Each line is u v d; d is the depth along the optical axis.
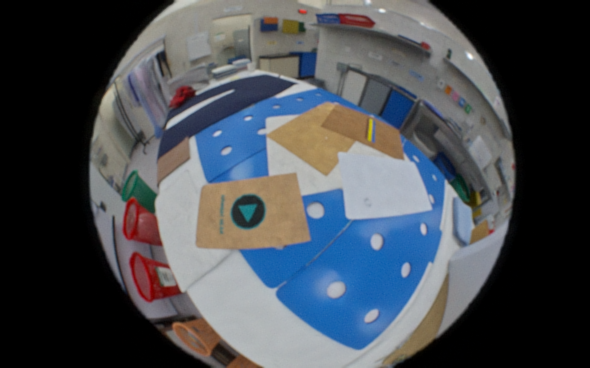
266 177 0.242
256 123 0.346
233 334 0.070
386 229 0.195
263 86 0.547
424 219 0.202
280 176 0.244
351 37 1.133
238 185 0.228
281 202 0.216
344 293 0.135
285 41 2.306
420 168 0.293
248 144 0.295
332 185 0.242
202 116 0.385
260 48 2.127
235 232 0.179
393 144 0.336
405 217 0.208
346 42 1.254
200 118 0.377
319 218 0.206
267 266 0.156
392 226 0.198
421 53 0.592
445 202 0.233
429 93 0.878
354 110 0.432
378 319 0.092
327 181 0.246
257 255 0.165
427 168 0.297
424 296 0.096
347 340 0.072
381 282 0.139
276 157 0.273
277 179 0.240
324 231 0.194
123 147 0.907
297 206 0.215
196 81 0.577
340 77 1.731
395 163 0.288
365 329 0.083
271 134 0.314
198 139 0.304
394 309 0.098
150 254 0.500
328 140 0.312
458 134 0.553
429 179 0.271
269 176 0.243
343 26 0.911
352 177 0.253
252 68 0.757
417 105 1.124
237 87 0.562
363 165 0.272
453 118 0.739
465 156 0.535
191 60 1.233
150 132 1.427
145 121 1.178
